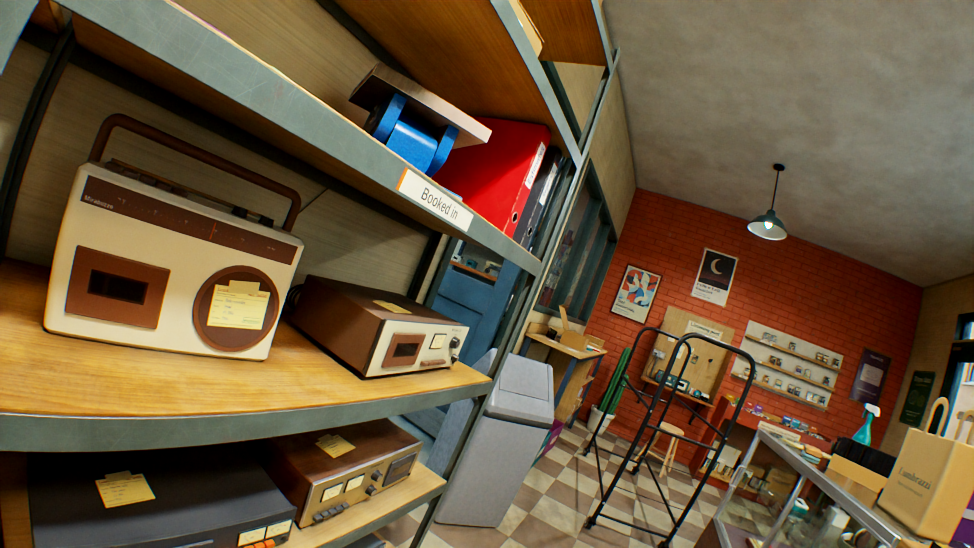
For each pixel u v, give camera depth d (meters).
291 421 0.424
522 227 0.982
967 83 0.656
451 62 0.753
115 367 0.280
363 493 0.728
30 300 0.255
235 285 0.429
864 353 2.626
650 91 2.396
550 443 2.613
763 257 3.423
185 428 0.293
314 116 0.330
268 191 0.684
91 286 0.274
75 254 0.253
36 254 0.324
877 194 1.833
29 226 0.305
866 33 0.939
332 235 0.867
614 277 4.190
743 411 2.858
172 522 0.340
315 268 0.853
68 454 0.305
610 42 2.059
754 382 3.146
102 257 0.280
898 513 0.346
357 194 0.882
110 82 0.357
